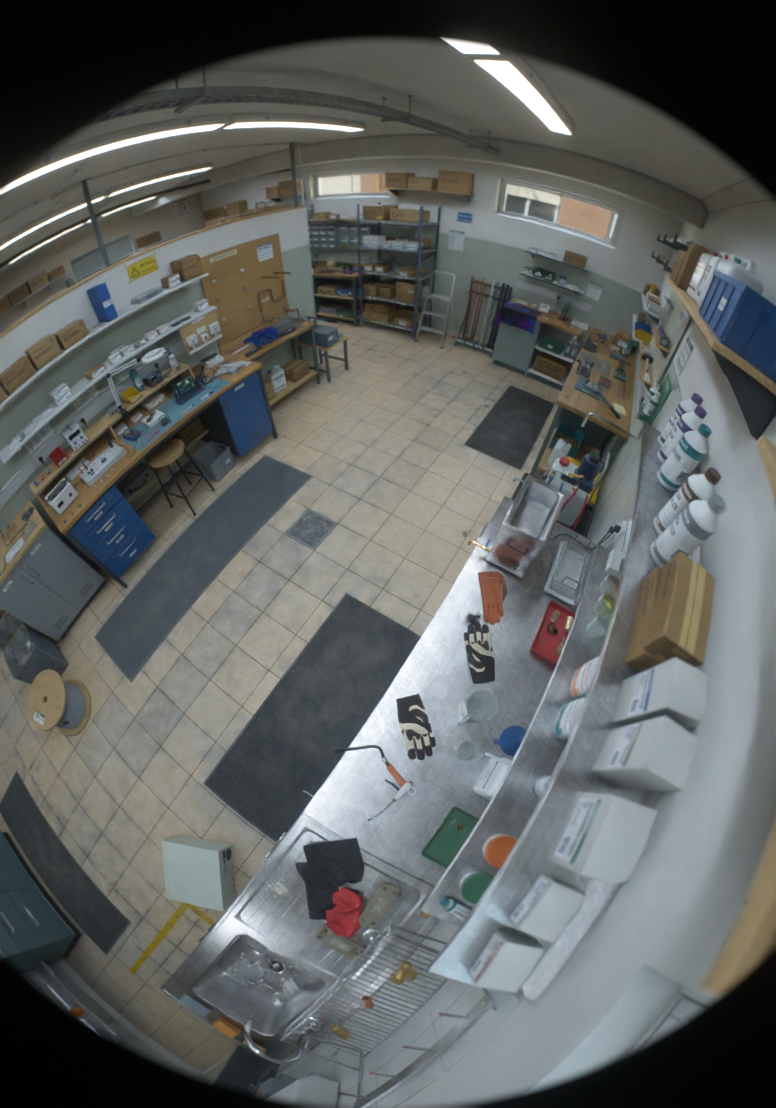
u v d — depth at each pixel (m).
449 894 0.634
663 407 1.495
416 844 1.022
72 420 1.858
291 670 2.199
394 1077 0.211
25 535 1.639
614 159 0.907
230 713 2.049
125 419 2.102
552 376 3.842
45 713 1.643
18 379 1.205
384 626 2.358
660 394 1.525
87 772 1.735
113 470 1.936
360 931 0.846
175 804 1.723
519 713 1.255
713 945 0.131
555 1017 0.209
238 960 0.851
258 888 0.912
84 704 1.958
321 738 1.995
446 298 3.830
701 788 0.364
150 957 1.084
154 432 2.121
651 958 0.193
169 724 1.981
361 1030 0.475
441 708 1.272
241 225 1.967
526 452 3.226
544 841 0.455
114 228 2.909
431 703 1.281
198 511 2.840
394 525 2.763
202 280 2.076
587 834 0.385
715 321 0.482
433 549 2.658
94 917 1.151
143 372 2.183
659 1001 0.133
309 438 3.275
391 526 2.758
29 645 1.852
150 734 1.935
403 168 2.560
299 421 3.416
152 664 2.177
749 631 0.434
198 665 2.194
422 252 3.295
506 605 1.479
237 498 2.898
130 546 2.343
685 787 0.403
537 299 3.447
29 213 0.668
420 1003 0.470
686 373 1.217
